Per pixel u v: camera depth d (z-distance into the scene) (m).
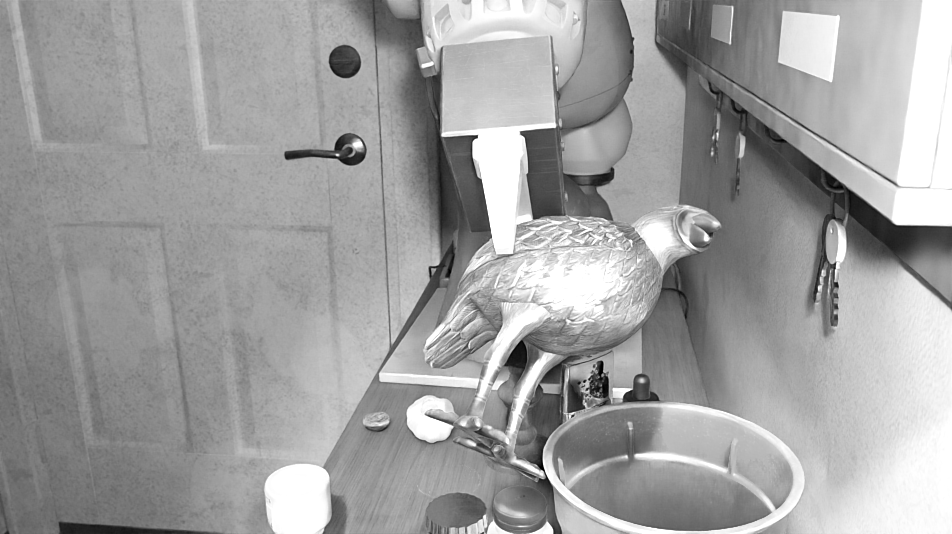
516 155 0.414
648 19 1.513
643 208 1.620
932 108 0.250
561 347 0.414
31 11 1.661
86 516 2.023
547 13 0.479
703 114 1.292
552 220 0.426
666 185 1.601
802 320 0.670
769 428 0.778
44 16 1.659
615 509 0.626
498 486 0.801
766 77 0.456
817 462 0.616
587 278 0.400
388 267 1.725
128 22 1.649
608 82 0.964
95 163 1.737
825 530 0.592
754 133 0.886
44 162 1.751
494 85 0.437
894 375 0.468
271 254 1.754
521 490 0.600
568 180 1.058
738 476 0.593
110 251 1.800
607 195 1.622
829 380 0.592
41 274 1.834
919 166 0.255
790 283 0.712
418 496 0.787
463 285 0.423
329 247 1.737
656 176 1.598
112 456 1.959
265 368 1.840
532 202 0.487
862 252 0.528
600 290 0.399
